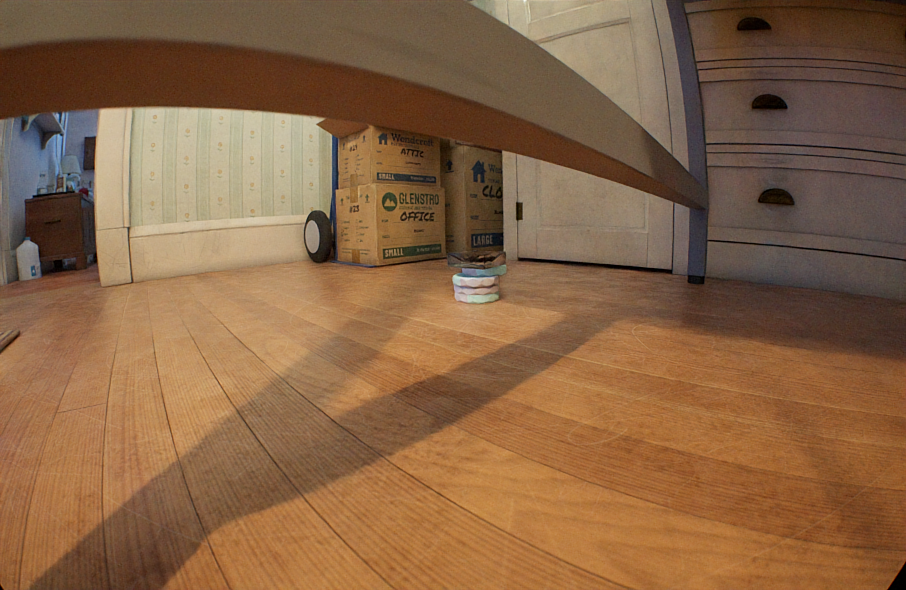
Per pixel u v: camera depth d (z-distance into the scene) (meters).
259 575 0.109
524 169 1.194
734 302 0.549
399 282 0.859
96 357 0.322
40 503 0.095
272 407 0.262
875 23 0.313
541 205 1.180
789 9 0.500
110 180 0.860
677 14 0.635
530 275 0.925
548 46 1.052
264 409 0.258
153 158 0.973
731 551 0.101
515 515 0.155
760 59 0.609
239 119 1.182
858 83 0.423
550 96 0.149
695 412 0.226
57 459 0.137
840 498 0.096
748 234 0.736
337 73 0.081
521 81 0.132
